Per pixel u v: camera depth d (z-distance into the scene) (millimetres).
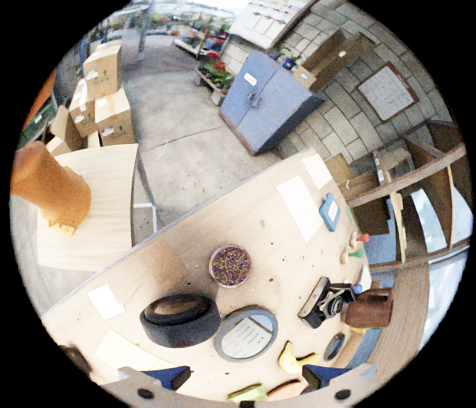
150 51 1514
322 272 299
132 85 1121
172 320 88
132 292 134
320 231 336
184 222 202
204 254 200
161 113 1217
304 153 420
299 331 219
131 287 136
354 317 237
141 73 1242
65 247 157
